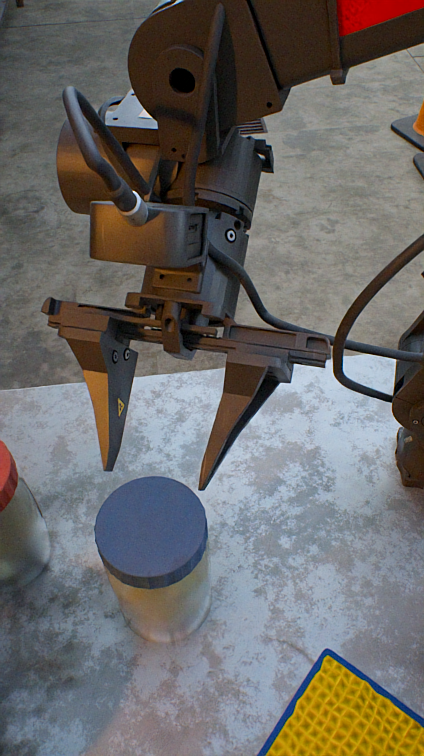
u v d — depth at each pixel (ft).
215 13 0.886
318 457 1.724
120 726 1.301
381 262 6.858
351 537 1.565
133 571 1.129
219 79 0.964
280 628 1.423
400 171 8.050
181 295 1.099
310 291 6.580
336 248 7.044
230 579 1.503
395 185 7.841
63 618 1.453
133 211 0.831
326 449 1.741
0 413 1.859
